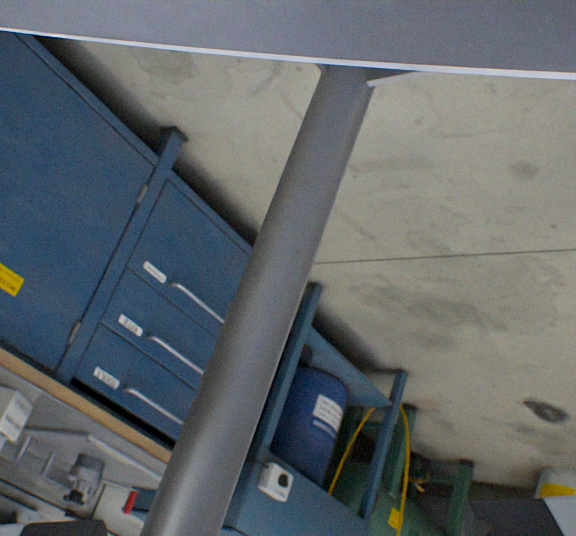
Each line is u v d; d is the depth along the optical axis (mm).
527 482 4399
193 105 2438
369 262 2912
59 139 2236
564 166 2160
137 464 2492
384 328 3339
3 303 2085
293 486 2981
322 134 440
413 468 4543
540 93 1965
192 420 372
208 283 2651
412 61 146
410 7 130
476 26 131
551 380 3265
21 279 2126
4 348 2083
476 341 3179
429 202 2483
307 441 3313
